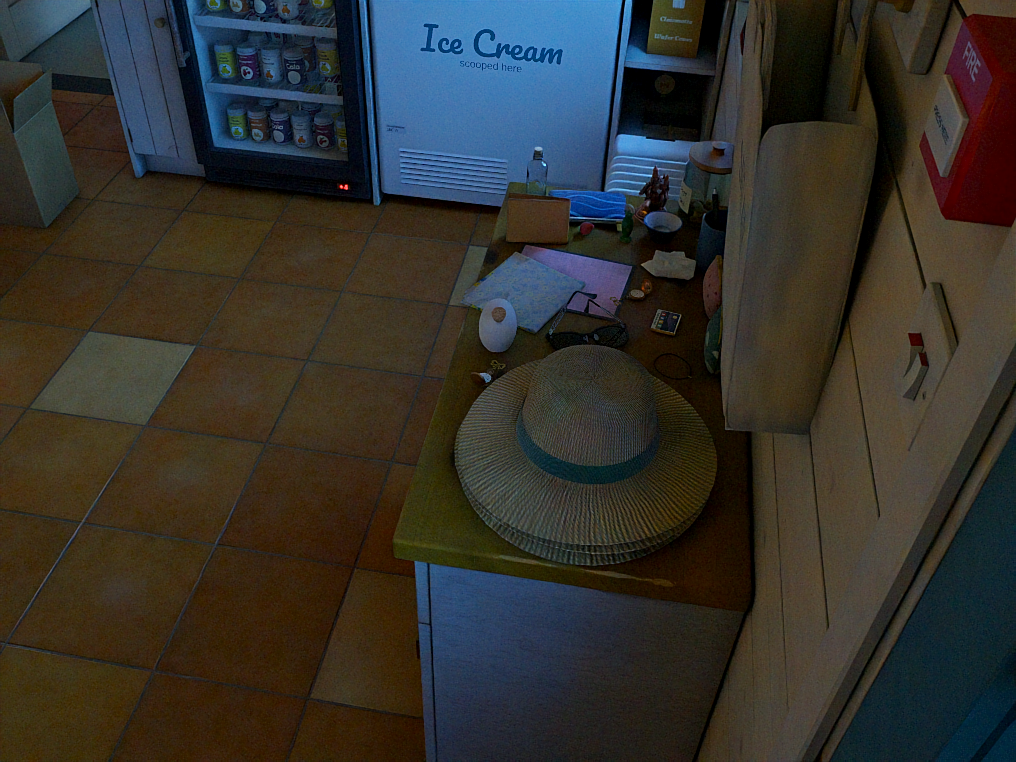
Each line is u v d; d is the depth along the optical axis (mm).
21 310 2801
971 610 526
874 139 771
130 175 3389
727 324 1091
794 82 1080
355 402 2553
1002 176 509
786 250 863
